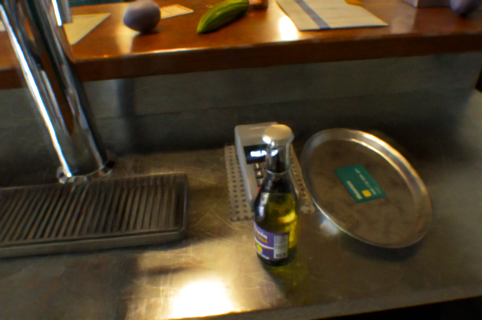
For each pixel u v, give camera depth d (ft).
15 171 2.092
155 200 1.819
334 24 2.172
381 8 2.495
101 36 2.229
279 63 2.053
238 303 1.350
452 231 1.584
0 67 1.900
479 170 1.920
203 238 1.619
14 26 1.467
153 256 1.547
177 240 1.589
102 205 1.710
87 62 1.932
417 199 1.737
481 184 1.828
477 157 2.014
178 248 1.578
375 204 1.737
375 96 2.666
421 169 1.949
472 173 1.902
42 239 1.544
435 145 2.127
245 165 1.856
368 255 1.503
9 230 1.683
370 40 2.021
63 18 1.185
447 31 2.049
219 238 1.615
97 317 1.321
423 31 2.051
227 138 2.282
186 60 1.985
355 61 2.500
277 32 2.122
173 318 1.310
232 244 1.584
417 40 2.047
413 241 1.486
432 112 2.444
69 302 1.375
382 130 2.284
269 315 1.347
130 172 2.037
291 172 1.821
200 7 2.713
